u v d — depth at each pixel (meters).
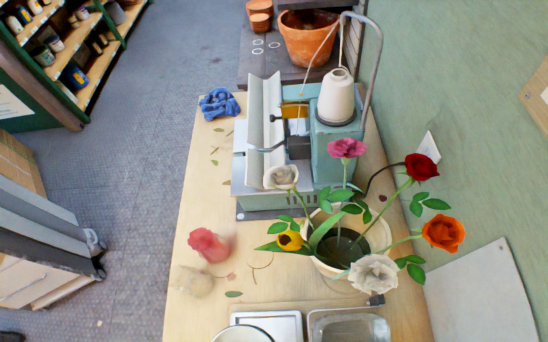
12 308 1.265
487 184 0.441
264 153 0.806
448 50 0.506
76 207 1.875
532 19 0.296
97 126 2.299
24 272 1.132
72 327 1.439
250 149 0.780
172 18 3.238
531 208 0.347
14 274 1.104
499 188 0.412
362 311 0.699
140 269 1.607
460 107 0.496
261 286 0.765
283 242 0.420
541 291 0.328
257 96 0.917
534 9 0.288
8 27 1.769
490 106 0.412
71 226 1.377
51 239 1.171
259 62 1.405
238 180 0.772
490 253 0.433
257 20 1.494
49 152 2.188
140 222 1.776
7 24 1.611
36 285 1.248
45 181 2.025
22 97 1.988
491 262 0.430
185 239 0.857
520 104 0.348
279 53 1.434
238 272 0.790
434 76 0.576
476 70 0.432
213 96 1.180
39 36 2.056
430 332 0.666
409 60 0.691
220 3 3.345
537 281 0.336
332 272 0.587
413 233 0.788
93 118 2.360
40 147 2.232
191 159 1.024
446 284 0.590
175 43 2.901
